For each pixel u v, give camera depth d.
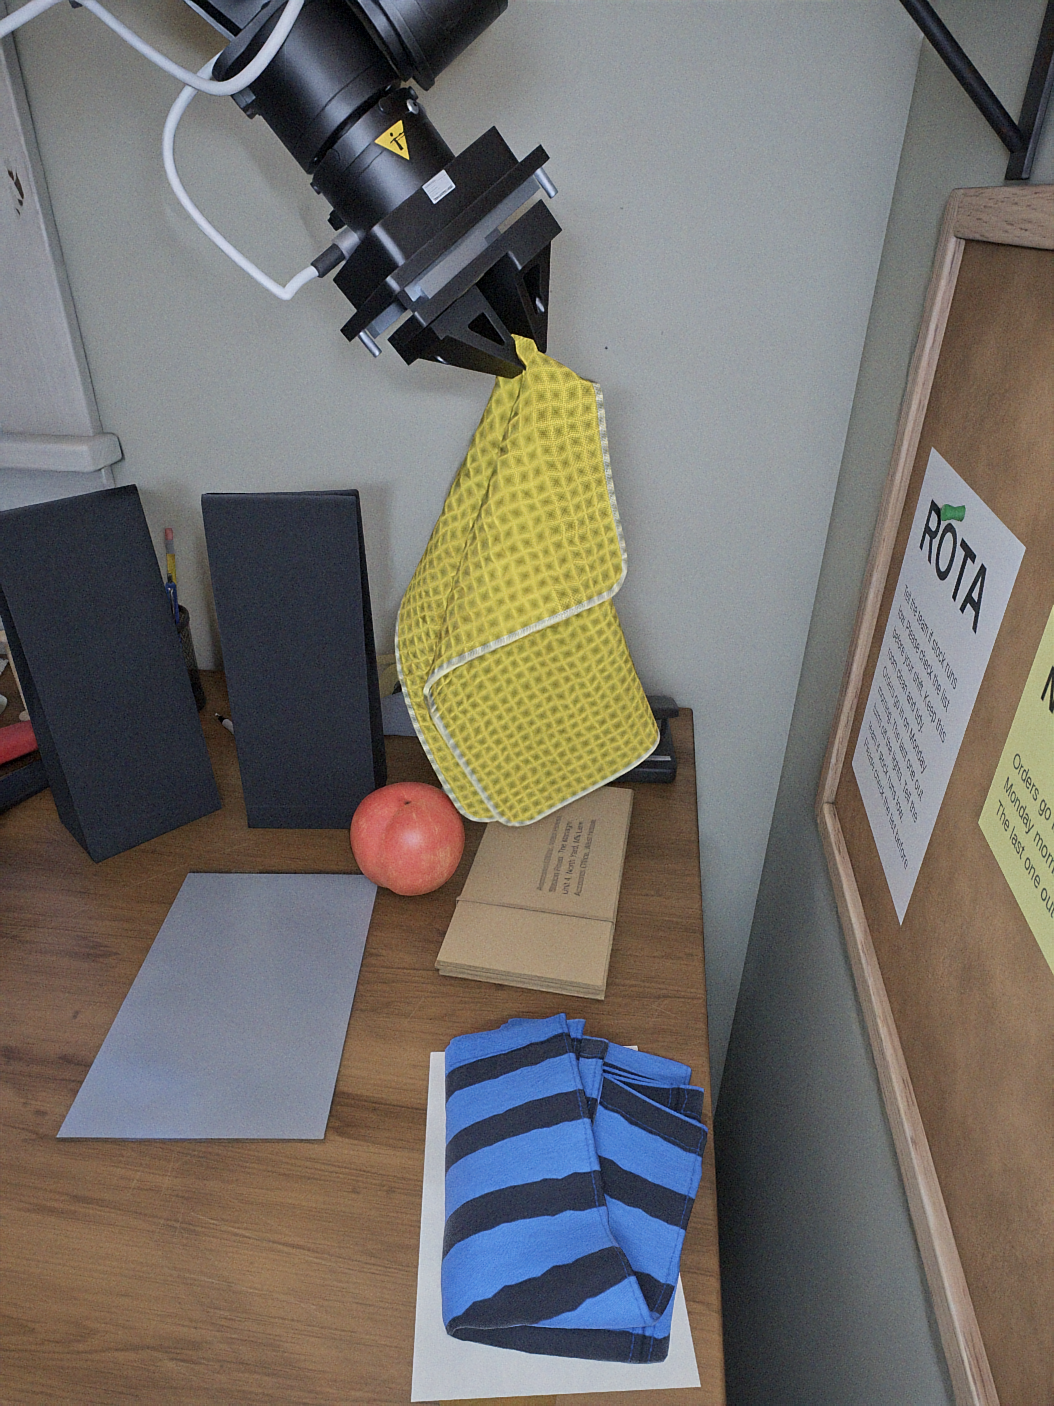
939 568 0.444
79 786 0.648
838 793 0.615
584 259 0.708
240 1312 0.405
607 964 0.578
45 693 0.610
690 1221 0.444
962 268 0.448
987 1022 0.348
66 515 0.595
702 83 0.640
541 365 0.421
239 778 0.775
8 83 0.684
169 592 0.806
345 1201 0.451
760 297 0.704
